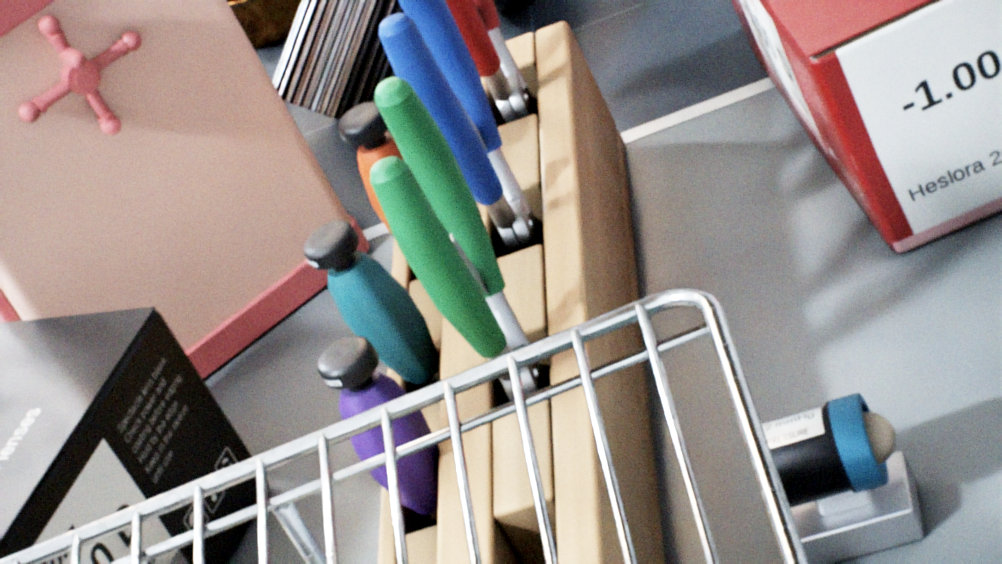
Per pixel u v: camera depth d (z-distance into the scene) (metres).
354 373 0.665
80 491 0.727
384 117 0.677
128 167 0.841
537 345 0.479
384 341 0.737
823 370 0.744
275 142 0.870
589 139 0.823
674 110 0.899
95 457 0.734
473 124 0.760
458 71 0.756
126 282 0.854
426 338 0.746
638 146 0.889
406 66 0.705
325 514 0.463
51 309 0.841
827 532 0.668
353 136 0.772
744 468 0.722
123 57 0.827
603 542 0.633
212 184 0.861
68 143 0.826
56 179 0.827
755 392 0.749
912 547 0.667
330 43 0.953
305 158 0.879
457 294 0.657
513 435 0.682
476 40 0.797
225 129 0.857
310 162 0.881
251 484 0.801
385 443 0.473
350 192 0.948
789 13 0.750
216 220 0.866
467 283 0.658
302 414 0.840
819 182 0.824
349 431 0.484
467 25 0.791
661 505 0.724
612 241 0.798
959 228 0.769
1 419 0.749
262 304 0.885
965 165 0.756
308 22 0.955
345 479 0.475
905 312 0.750
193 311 0.873
